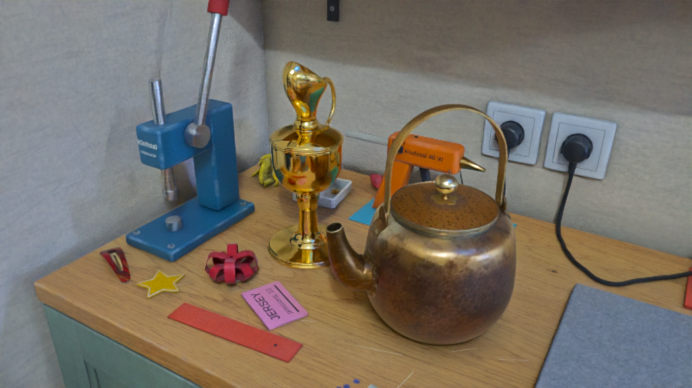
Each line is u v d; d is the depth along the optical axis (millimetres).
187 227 807
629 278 737
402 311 581
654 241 818
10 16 654
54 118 730
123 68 801
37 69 696
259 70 1053
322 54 989
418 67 905
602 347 603
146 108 852
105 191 825
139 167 867
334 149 699
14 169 701
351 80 978
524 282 726
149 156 734
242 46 998
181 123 741
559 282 727
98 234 832
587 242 815
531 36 799
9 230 715
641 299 698
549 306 683
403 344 621
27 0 666
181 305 672
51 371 820
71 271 736
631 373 570
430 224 564
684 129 745
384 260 581
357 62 959
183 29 876
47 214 754
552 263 766
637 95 758
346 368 588
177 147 743
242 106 1036
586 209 851
